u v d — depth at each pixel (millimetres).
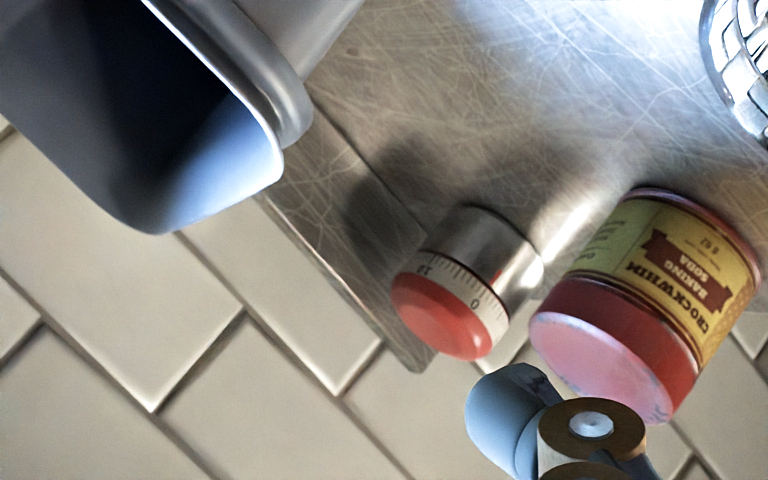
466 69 595
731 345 897
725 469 894
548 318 550
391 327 740
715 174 536
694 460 880
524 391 202
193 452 697
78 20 584
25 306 650
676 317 538
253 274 713
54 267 657
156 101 595
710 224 553
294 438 726
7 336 645
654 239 551
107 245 671
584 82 545
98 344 669
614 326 531
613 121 553
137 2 593
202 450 698
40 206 654
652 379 532
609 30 508
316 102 717
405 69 629
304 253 721
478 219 680
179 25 401
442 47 593
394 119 674
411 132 673
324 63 677
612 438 191
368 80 661
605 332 530
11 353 648
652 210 561
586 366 564
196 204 518
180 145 589
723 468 893
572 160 596
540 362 813
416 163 696
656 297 538
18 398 648
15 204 647
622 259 549
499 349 797
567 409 197
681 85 506
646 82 518
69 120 583
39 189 654
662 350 533
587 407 197
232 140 483
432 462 773
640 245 551
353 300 729
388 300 739
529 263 680
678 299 540
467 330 663
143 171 588
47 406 656
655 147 548
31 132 584
